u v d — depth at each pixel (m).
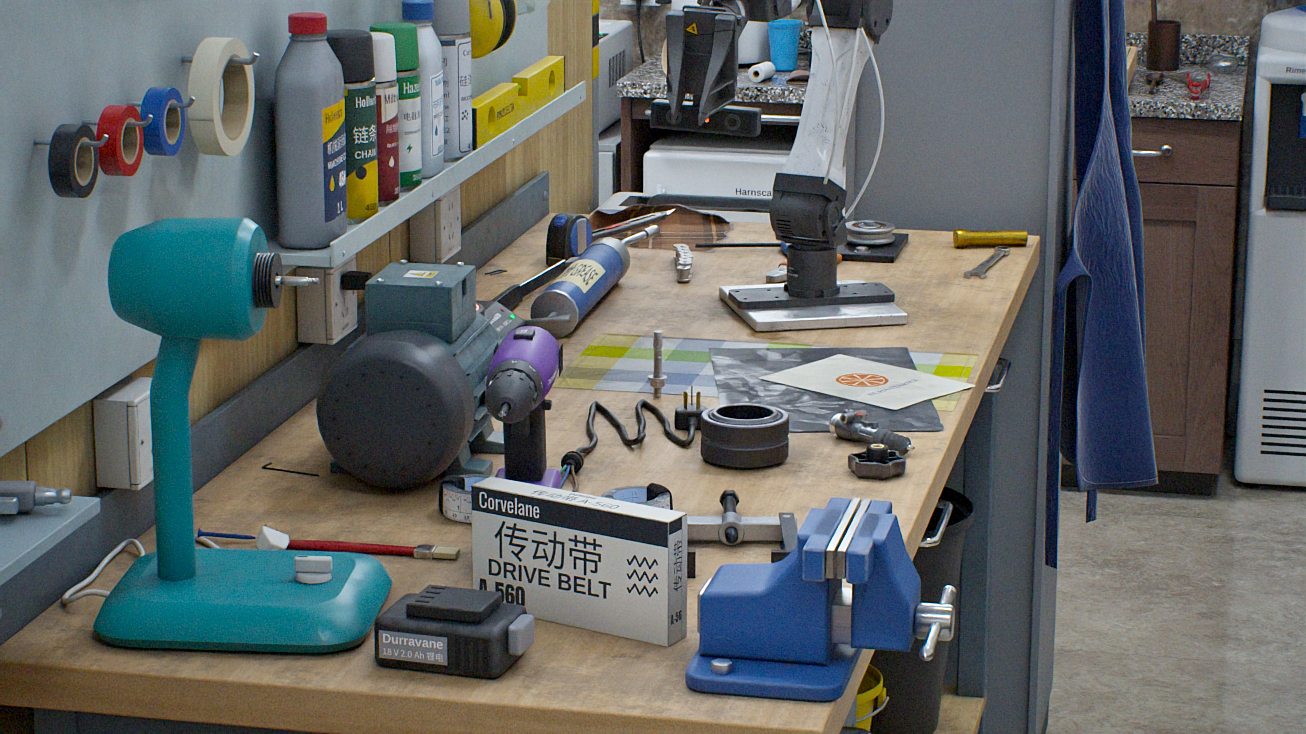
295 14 2.973
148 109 2.610
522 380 2.535
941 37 4.082
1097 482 4.266
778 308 3.572
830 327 3.531
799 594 2.352
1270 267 5.697
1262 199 5.673
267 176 3.020
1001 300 3.681
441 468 2.848
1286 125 5.729
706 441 2.966
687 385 3.271
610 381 3.287
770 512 2.814
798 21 5.898
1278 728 4.584
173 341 2.444
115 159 2.518
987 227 4.134
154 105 2.611
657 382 3.214
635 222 4.014
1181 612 5.113
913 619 2.367
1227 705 4.679
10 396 2.434
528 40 4.023
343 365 2.829
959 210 4.137
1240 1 5.976
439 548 2.682
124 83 2.634
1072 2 4.182
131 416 2.649
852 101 3.591
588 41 4.459
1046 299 4.129
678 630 2.460
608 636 2.474
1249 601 5.171
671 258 3.914
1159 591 5.222
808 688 2.322
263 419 3.062
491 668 2.366
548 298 3.477
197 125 2.726
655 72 5.874
